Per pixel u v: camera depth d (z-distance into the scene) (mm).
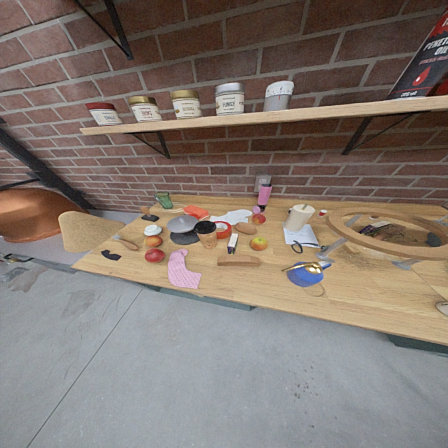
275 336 877
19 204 720
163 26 370
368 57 347
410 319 319
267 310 1004
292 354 804
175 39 382
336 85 394
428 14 291
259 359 794
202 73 425
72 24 397
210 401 681
